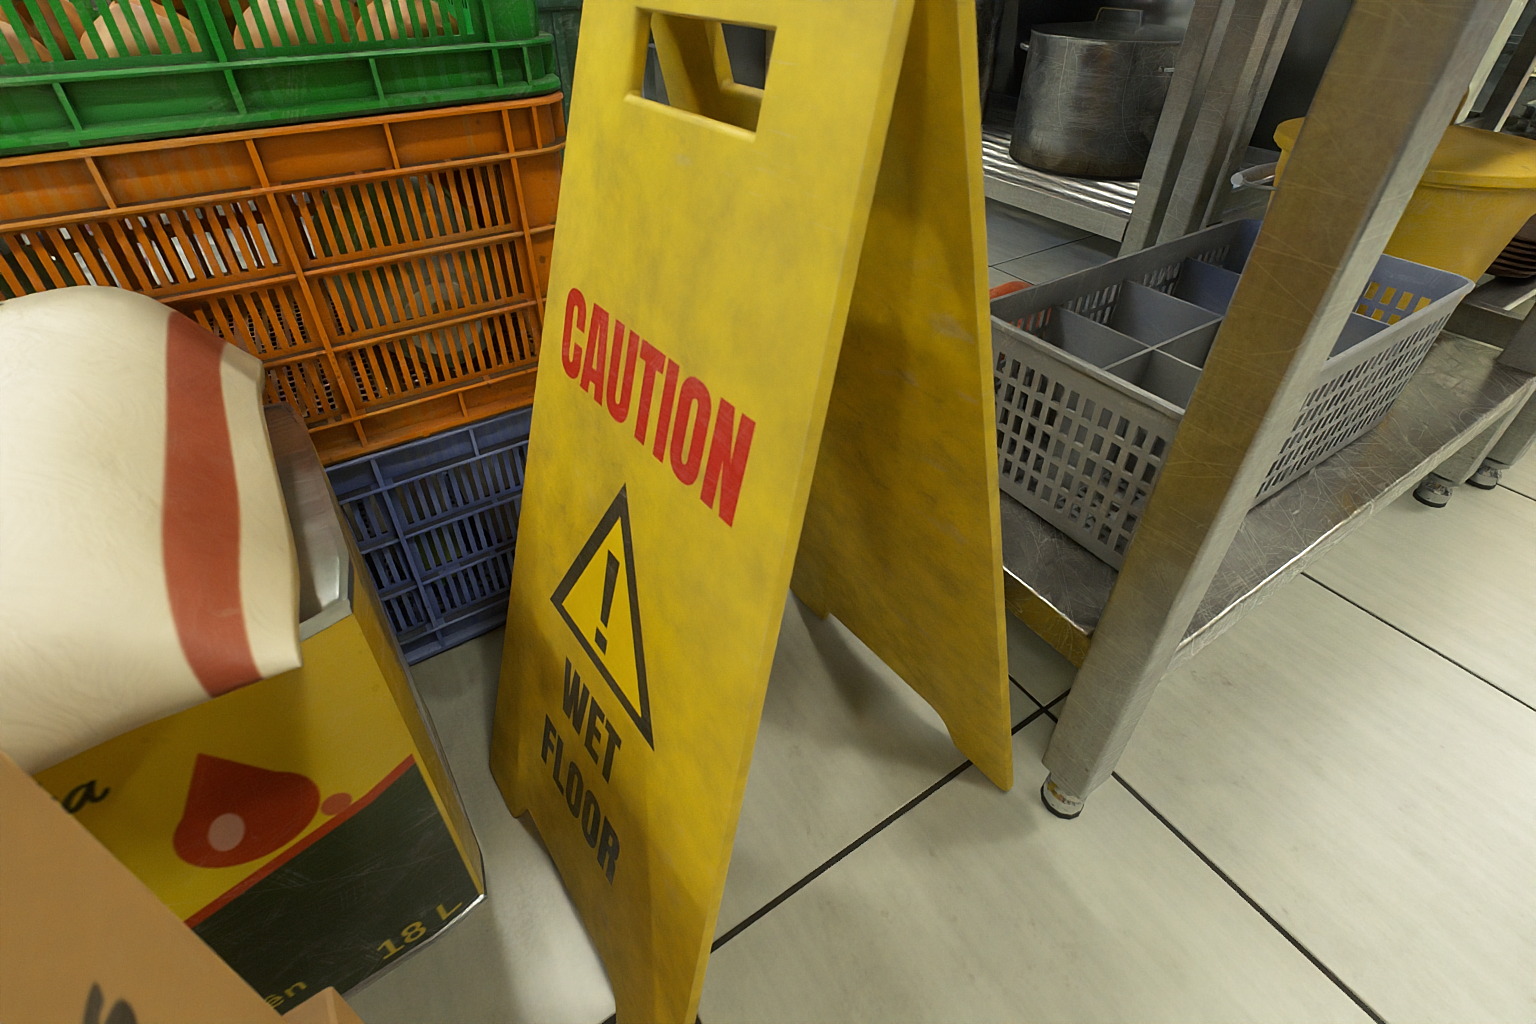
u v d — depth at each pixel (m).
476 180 0.543
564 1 1.887
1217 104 0.987
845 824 0.596
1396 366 0.634
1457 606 0.788
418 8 0.519
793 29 0.246
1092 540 0.564
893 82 0.225
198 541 0.271
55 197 0.423
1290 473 0.623
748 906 0.546
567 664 0.466
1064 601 0.530
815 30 0.239
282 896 0.419
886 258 0.330
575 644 0.453
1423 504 0.928
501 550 0.721
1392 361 0.617
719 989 0.504
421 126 0.507
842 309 0.251
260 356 0.523
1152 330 0.685
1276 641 0.750
